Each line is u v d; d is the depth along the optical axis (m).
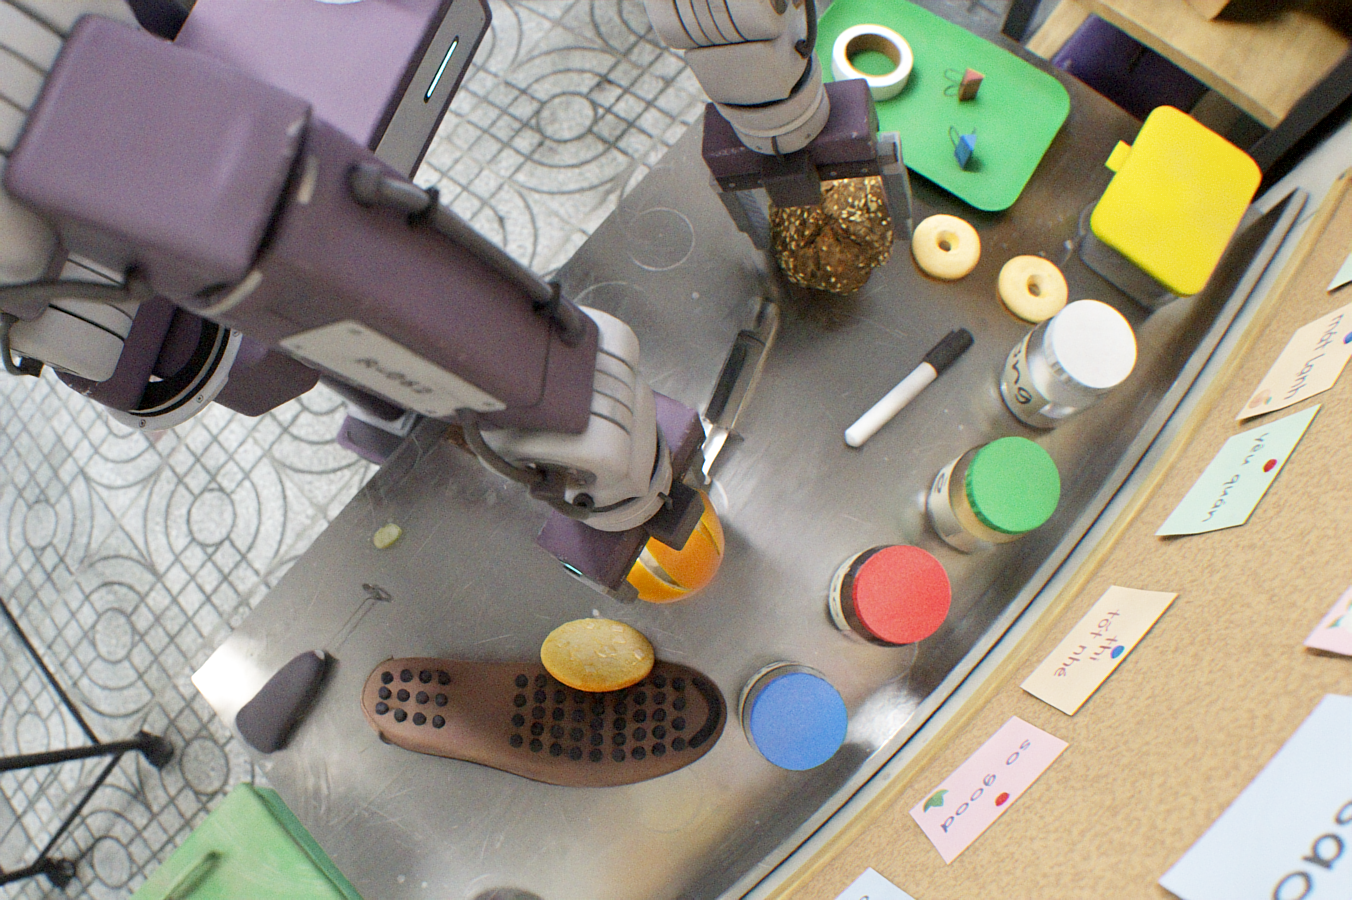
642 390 0.338
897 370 0.561
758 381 0.607
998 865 0.245
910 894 0.289
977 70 0.551
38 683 1.913
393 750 0.684
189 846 0.999
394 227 0.223
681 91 1.474
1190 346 0.437
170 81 0.179
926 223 0.553
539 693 0.579
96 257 0.216
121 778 1.766
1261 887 0.121
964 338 0.527
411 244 0.228
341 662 0.717
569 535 0.434
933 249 0.548
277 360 0.539
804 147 0.423
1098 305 0.415
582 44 1.579
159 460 1.852
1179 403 0.430
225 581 1.726
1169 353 0.466
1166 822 0.173
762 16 0.323
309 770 0.713
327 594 0.733
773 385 0.602
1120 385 0.482
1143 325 0.477
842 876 0.370
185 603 1.760
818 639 0.560
